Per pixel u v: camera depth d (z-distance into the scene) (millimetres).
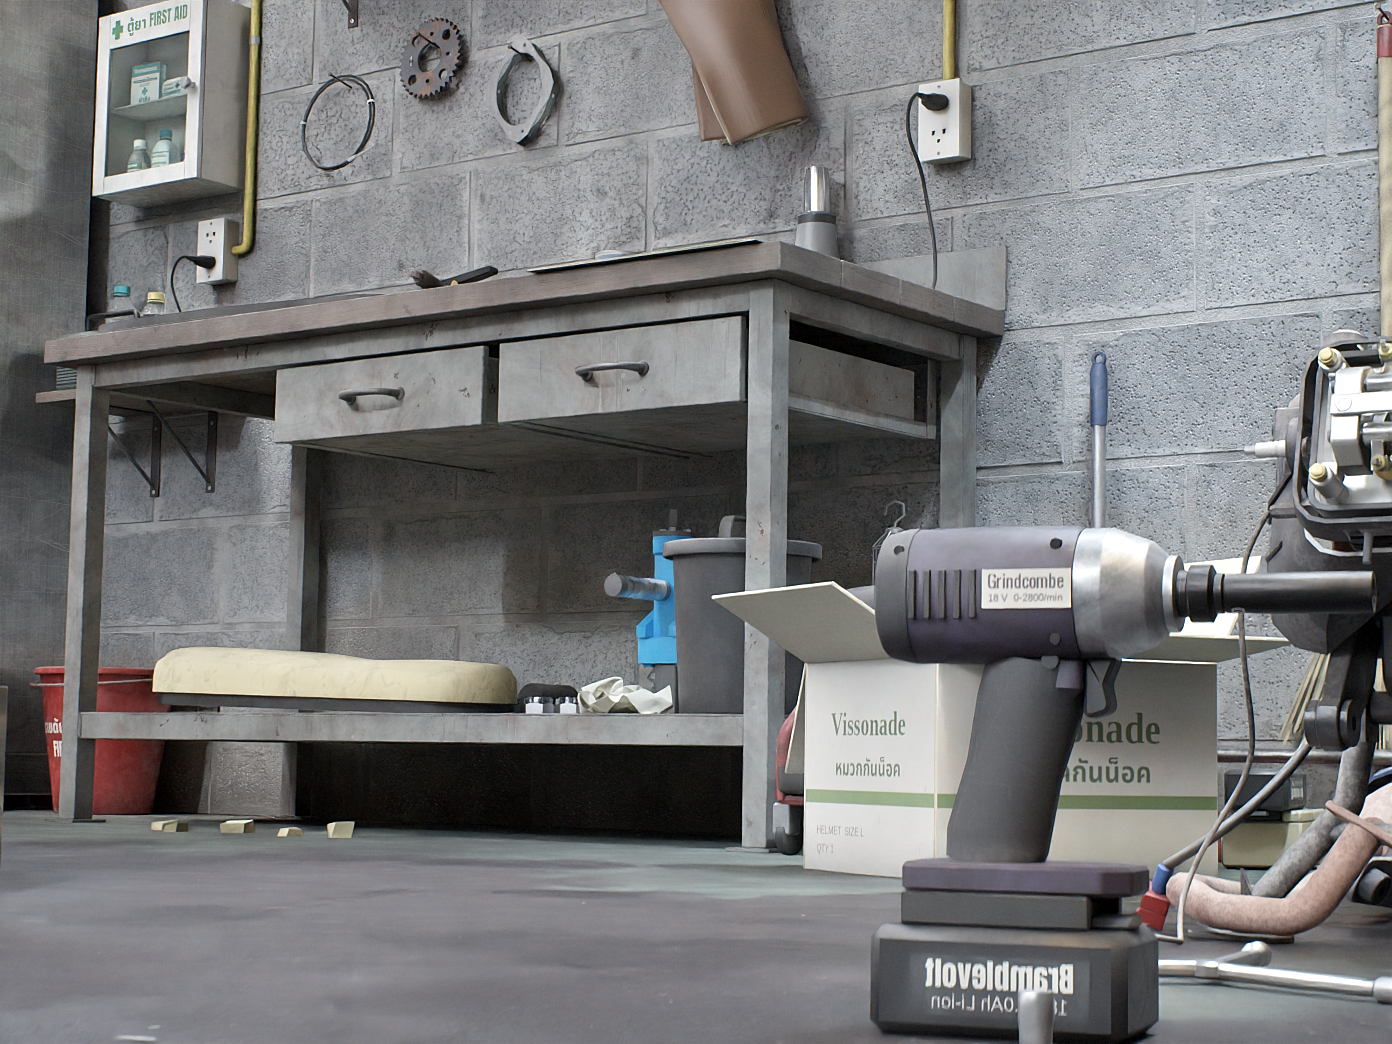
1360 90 3380
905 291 3450
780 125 3876
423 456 3976
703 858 2953
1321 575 1049
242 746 4588
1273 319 3428
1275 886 1694
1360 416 1537
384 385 3663
